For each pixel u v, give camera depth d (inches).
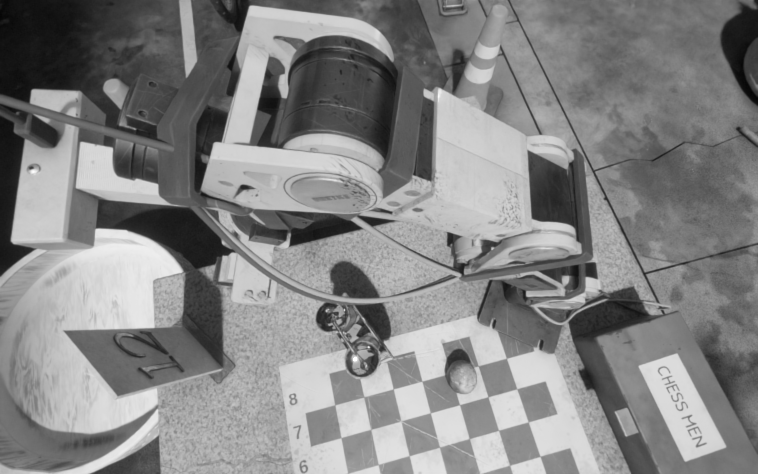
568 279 15.73
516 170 7.81
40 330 41.69
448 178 6.58
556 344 20.74
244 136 5.95
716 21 65.35
